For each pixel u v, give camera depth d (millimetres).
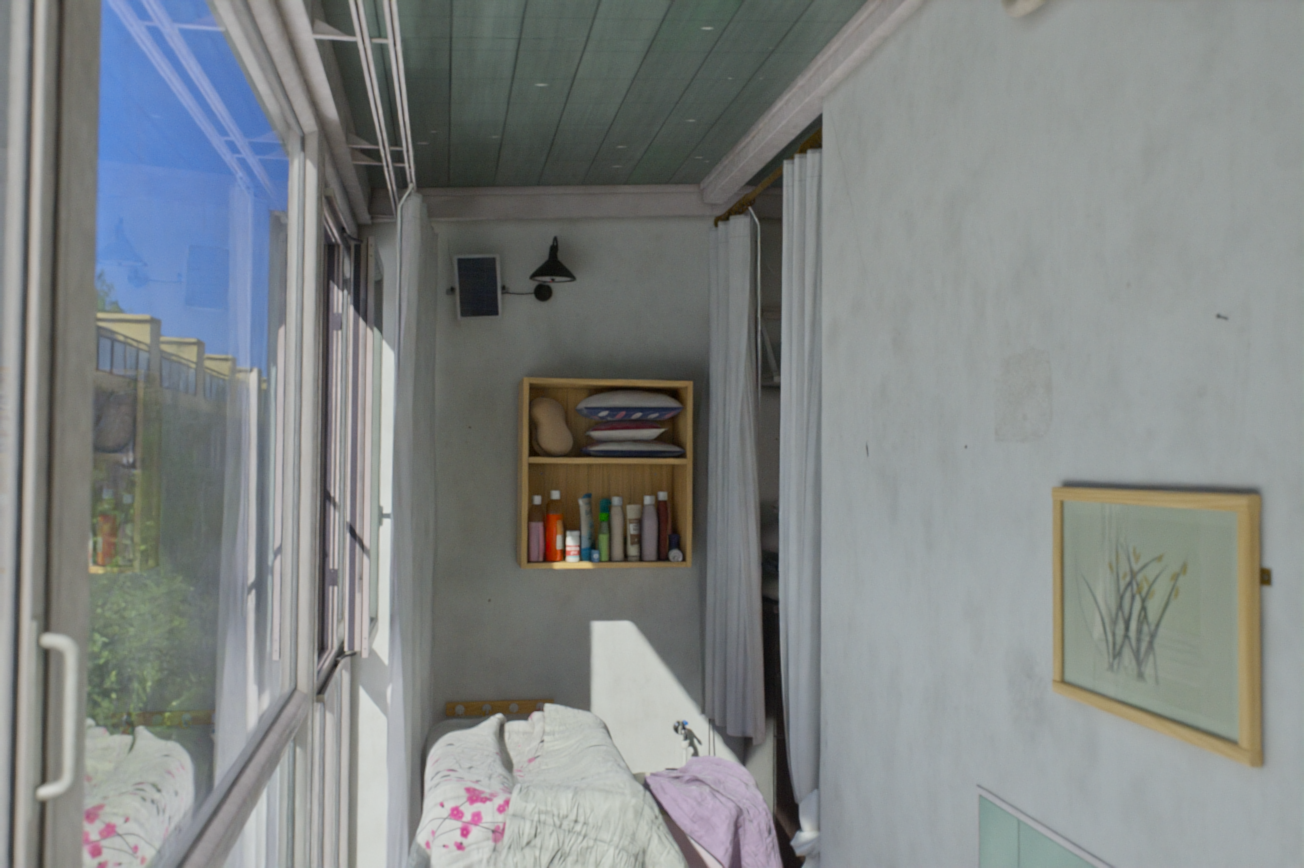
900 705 2496
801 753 3121
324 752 3460
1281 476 1369
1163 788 1584
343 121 2984
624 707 4272
